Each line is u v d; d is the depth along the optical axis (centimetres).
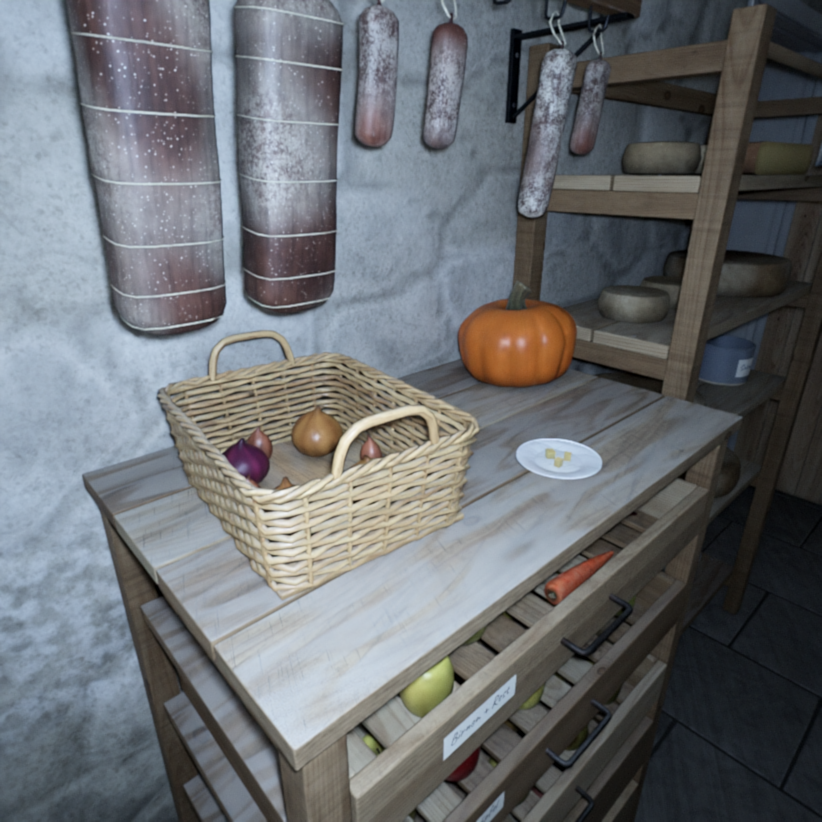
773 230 247.7
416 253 101.1
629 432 83.2
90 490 69.6
